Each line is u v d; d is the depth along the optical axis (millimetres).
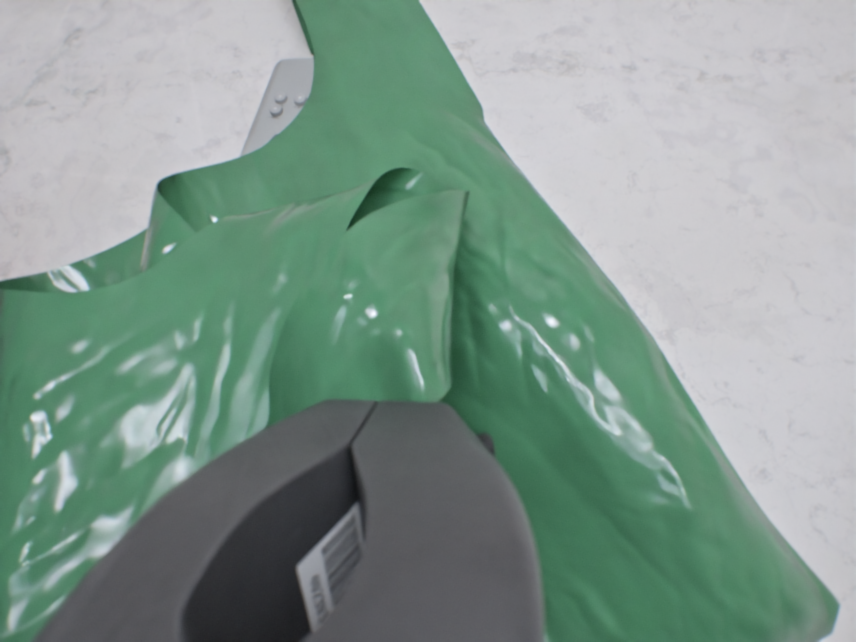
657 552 180
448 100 267
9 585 161
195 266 206
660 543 180
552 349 197
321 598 117
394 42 283
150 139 318
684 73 308
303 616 114
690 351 249
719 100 299
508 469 197
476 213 220
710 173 283
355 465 111
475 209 220
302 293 166
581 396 192
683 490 182
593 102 305
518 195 223
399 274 159
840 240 264
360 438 118
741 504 187
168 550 87
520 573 80
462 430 120
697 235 270
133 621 77
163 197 236
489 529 88
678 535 180
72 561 165
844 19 315
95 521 171
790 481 225
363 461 109
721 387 242
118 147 318
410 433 120
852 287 254
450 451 111
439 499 95
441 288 164
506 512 91
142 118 325
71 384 184
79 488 174
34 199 309
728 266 263
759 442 232
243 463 109
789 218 270
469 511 92
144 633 75
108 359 190
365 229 164
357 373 155
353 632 73
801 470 227
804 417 234
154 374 192
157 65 340
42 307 193
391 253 162
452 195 183
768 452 230
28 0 374
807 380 240
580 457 189
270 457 111
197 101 327
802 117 291
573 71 314
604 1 333
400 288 156
